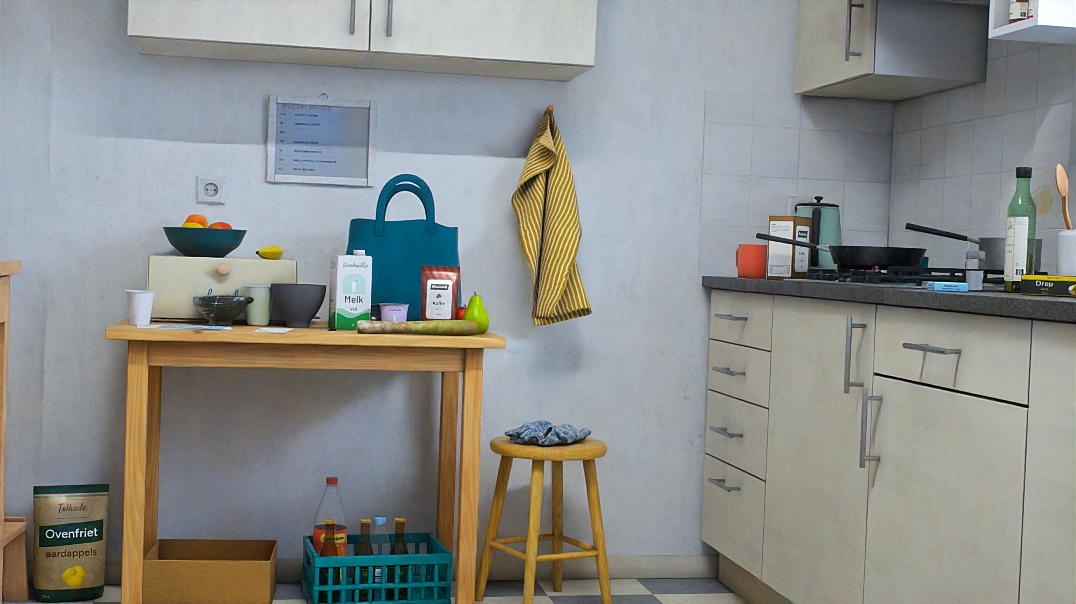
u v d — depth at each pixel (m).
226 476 3.732
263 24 3.373
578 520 3.936
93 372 3.653
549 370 3.902
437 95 3.810
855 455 2.947
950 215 3.715
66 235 3.627
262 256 3.514
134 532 3.178
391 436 3.819
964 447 2.488
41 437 3.632
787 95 4.016
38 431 3.630
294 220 3.744
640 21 3.919
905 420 2.721
